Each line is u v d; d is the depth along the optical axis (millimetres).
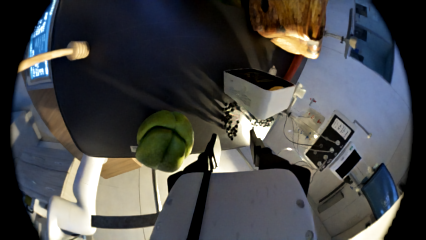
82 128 81
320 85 1034
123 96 100
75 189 94
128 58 77
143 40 73
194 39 98
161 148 89
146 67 95
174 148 93
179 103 147
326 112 995
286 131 1680
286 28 62
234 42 117
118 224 84
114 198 499
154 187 175
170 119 96
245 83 104
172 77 118
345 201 465
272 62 166
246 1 75
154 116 95
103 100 86
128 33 59
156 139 84
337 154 261
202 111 176
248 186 53
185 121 109
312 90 1180
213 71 137
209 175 70
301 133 488
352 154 190
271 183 50
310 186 1127
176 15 70
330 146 301
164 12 62
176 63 109
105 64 65
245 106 121
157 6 54
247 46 127
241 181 59
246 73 132
